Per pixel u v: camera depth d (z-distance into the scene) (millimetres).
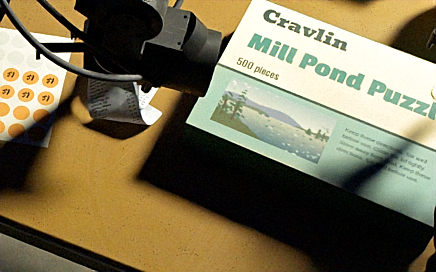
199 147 1163
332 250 1111
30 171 1175
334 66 1169
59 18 912
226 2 1284
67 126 1203
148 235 1129
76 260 1142
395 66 1166
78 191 1160
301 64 1172
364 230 1121
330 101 1146
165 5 931
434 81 1153
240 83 1163
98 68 1109
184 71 980
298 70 1168
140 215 1142
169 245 1122
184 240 1124
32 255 1945
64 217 1144
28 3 1296
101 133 1197
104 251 1122
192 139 1158
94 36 1001
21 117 1211
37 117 1210
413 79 1156
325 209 1136
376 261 1102
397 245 1111
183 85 991
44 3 900
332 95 1150
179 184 1159
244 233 1125
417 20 1258
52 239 1136
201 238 1124
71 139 1194
